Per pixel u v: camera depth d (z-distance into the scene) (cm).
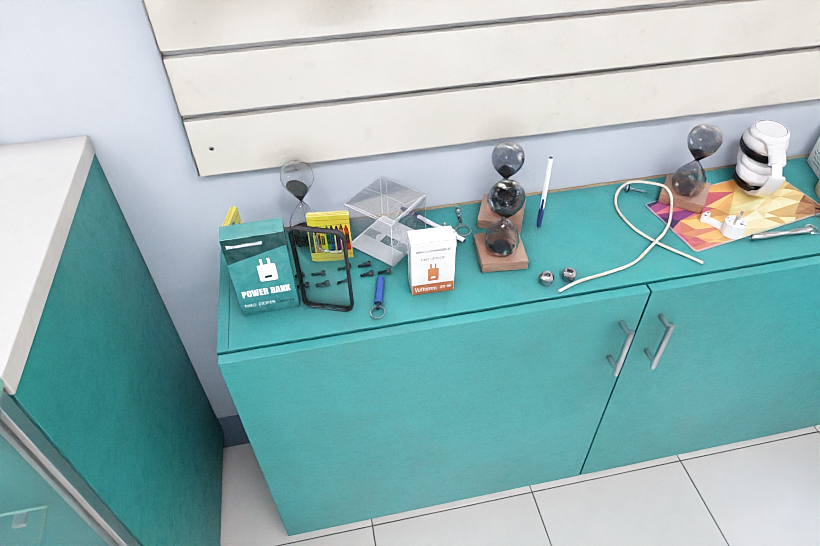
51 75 83.1
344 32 85.4
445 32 88.5
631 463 143.0
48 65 82.1
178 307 118.4
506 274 99.4
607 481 148.0
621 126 109.6
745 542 136.9
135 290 100.7
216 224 106.4
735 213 109.8
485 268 99.0
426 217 110.5
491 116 100.2
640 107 105.2
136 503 86.9
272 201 105.4
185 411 119.4
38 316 66.5
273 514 143.2
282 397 96.1
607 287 96.9
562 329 98.9
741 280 99.6
